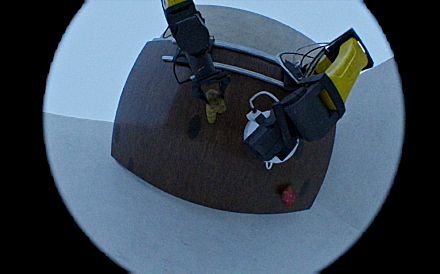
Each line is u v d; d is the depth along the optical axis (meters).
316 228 0.281
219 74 0.226
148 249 0.103
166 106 0.491
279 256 0.152
